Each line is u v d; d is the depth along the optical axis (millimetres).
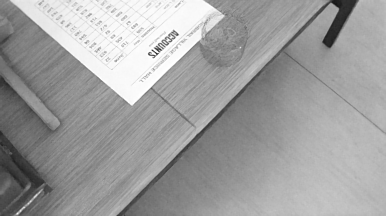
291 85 1504
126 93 609
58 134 580
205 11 678
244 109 1454
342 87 1514
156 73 626
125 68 626
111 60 631
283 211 1313
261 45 660
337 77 1530
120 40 647
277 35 670
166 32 657
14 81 578
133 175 563
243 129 1423
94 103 603
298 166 1379
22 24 654
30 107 586
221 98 618
